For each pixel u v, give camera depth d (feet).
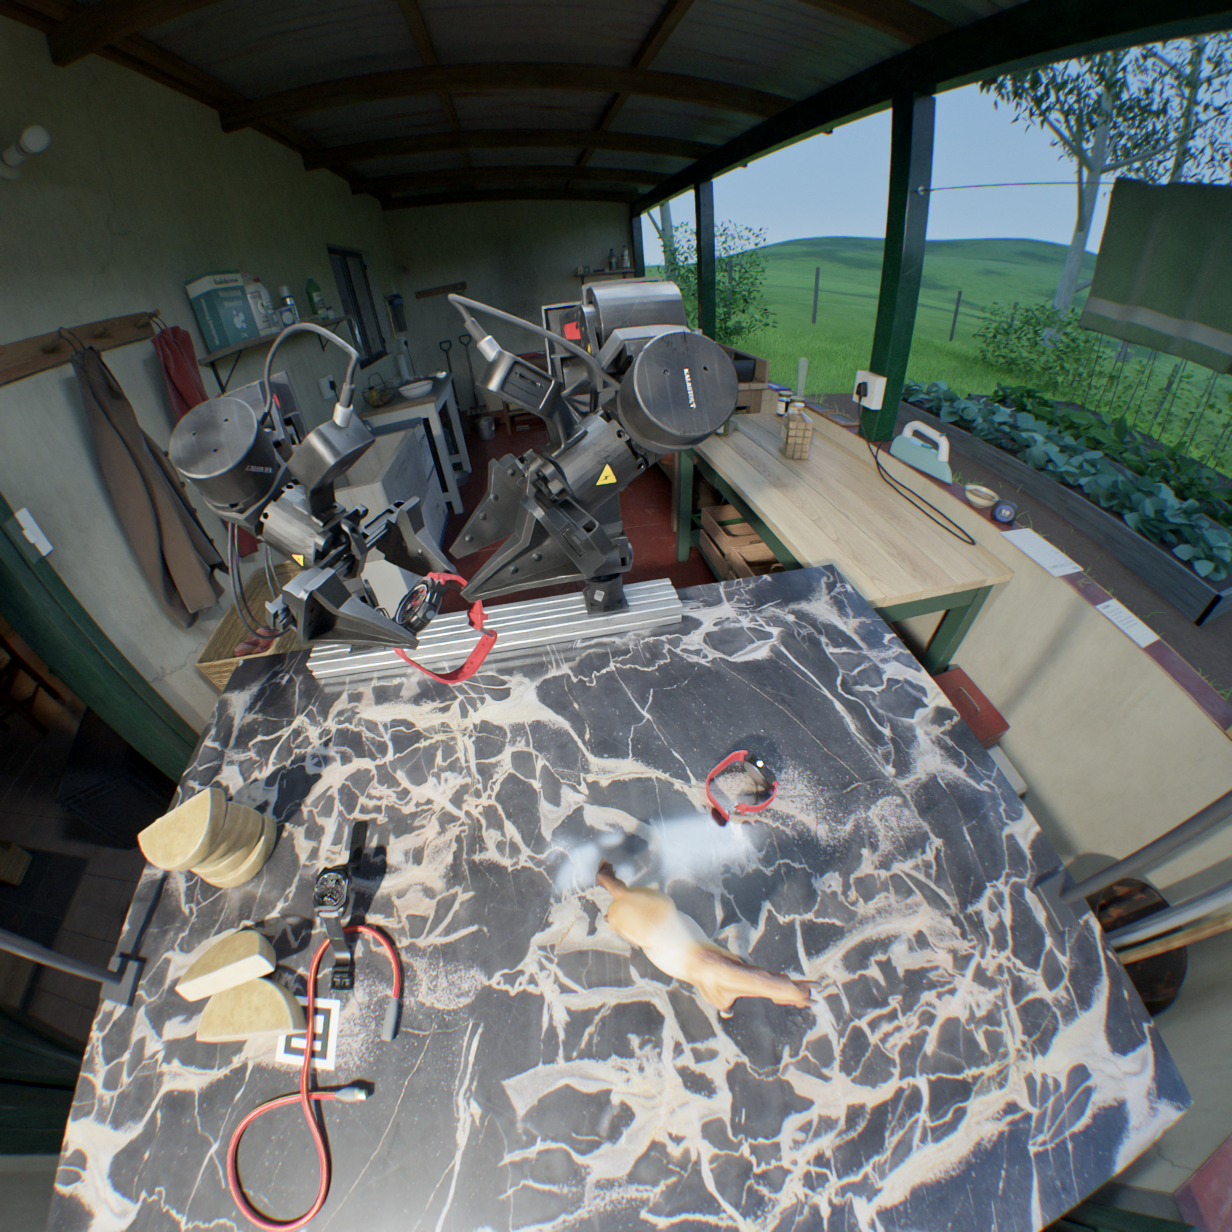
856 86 2.695
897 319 3.701
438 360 14.261
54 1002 2.606
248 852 1.528
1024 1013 0.779
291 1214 0.603
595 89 3.985
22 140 1.136
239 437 0.763
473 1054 1.049
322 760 2.020
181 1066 0.911
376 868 1.583
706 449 5.404
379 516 1.178
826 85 3.598
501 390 0.809
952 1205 0.451
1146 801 1.723
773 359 21.122
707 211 7.215
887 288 3.632
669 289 0.865
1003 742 3.207
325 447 0.793
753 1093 0.866
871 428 4.623
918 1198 0.502
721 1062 0.957
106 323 2.508
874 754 1.679
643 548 8.362
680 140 6.270
